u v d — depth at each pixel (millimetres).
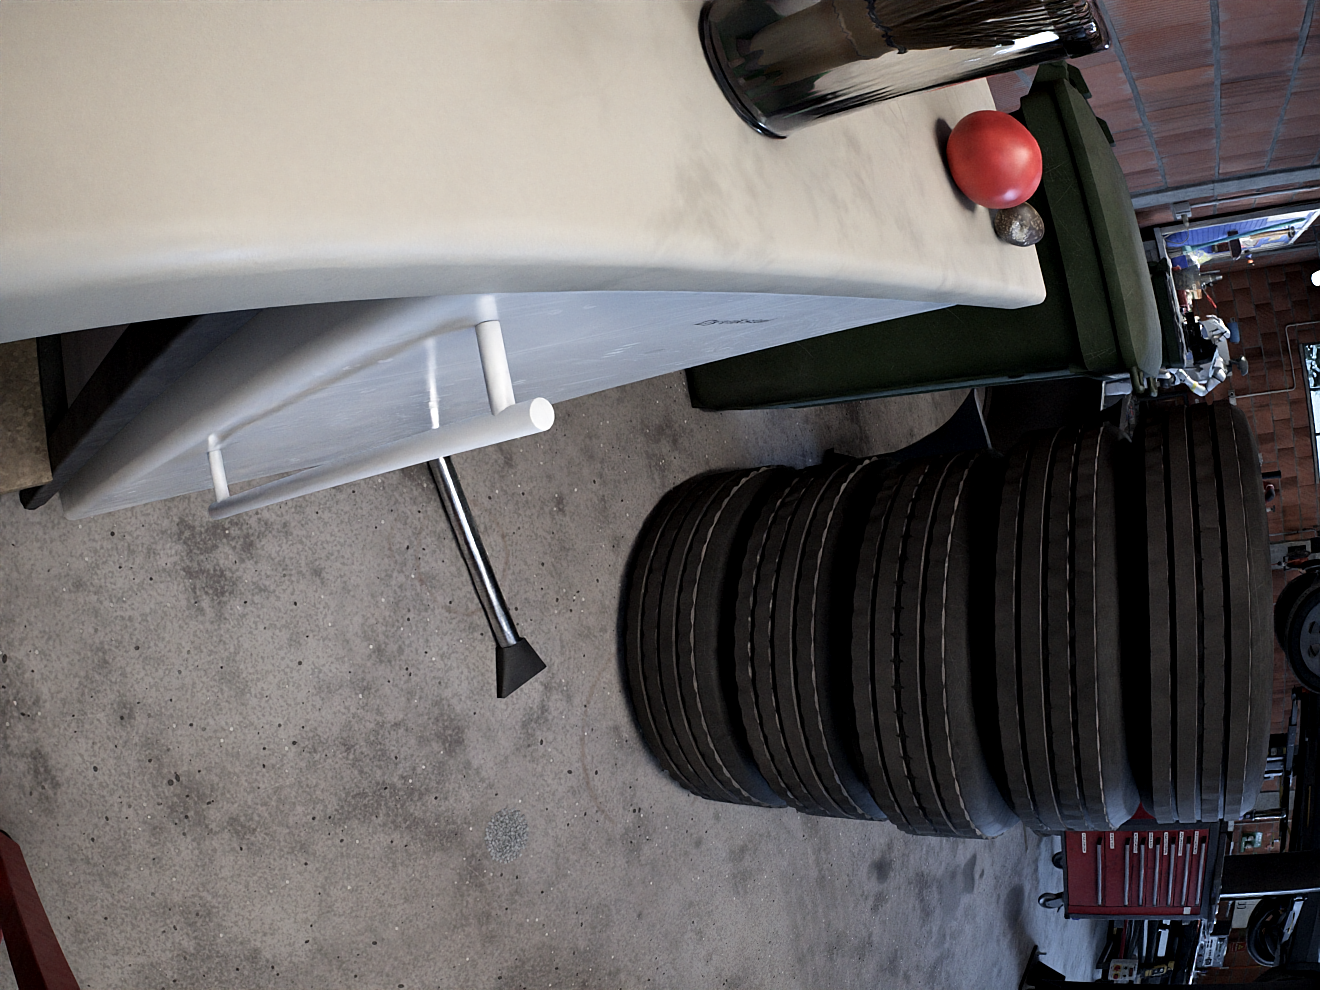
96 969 696
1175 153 2246
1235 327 7401
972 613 1085
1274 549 7647
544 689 1329
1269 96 1575
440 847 1133
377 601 1110
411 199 154
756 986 1698
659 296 327
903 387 1436
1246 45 1247
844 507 1310
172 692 859
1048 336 1178
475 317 284
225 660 922
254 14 124
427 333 292
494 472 1296
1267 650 801
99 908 723
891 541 1176
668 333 464
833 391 1490
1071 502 1021
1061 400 3059
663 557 1441
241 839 897
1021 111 1131
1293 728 5522
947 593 1087
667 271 235
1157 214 3471
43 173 94
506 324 315
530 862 1259
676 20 235
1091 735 943
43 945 413
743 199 251
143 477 524
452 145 163
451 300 253
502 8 176
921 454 1918
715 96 246
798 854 1871
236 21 121
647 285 251
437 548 1199
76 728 752
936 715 1070
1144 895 3188
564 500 1407
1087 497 1005
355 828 1030
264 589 977
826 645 1218
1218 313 7632
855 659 1151
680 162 227
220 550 934
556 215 186
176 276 121
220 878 862
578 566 1417
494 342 298
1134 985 3173
